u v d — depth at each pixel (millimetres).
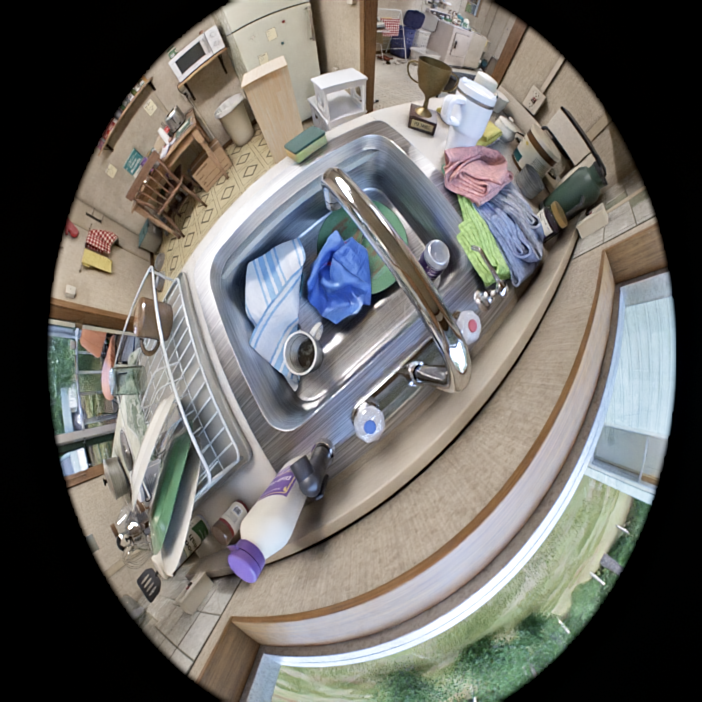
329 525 228
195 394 300
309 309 515
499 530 108
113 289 605
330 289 459
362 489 255
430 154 350
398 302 515
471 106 188
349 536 219
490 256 307
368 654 87
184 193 1252
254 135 1321
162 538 102
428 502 186
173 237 1285
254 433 326
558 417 111
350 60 692
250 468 328
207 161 1032
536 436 128
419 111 307
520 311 291
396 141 347
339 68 820
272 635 101
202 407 299
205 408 327
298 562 214
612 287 116
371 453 330
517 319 281
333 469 325
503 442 164
